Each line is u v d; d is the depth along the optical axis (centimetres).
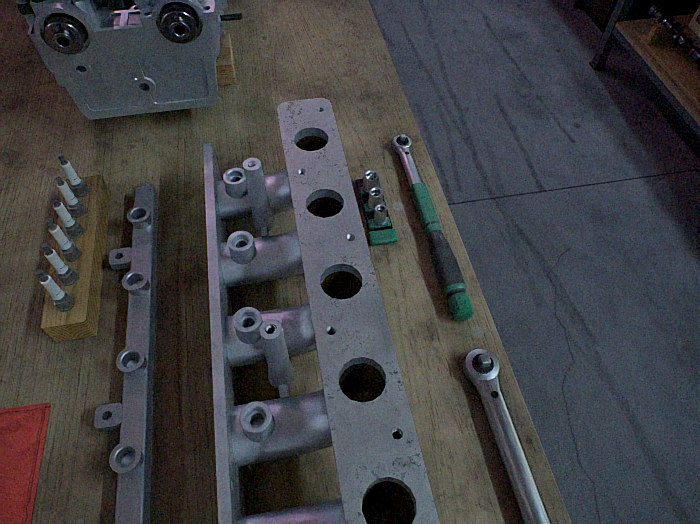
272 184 61.4
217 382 45.7
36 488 47.7
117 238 64.2
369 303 45.5
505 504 47.3
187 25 60.7
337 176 54.1
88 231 60.7
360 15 92.9
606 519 126.8
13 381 53.6
